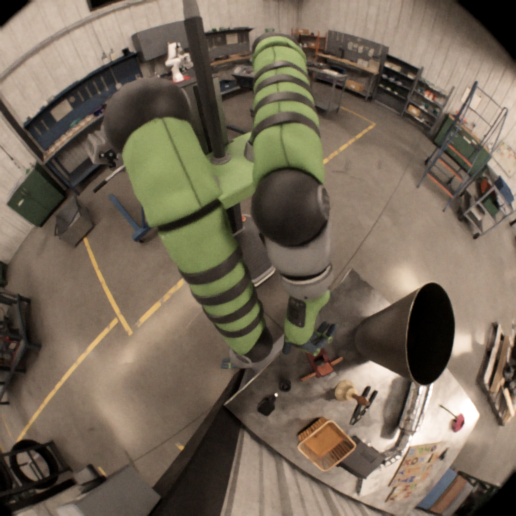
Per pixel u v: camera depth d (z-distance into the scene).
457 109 1.558
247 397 0.541
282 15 2.081
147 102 0.120
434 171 2.116
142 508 0.085
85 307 1.629
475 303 1.266
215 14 1.616
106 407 1.233
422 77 1.604
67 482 0.647
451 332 0.296
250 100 3.033
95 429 1.123
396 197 1.892
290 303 0.245
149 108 0.124
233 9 1.624
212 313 0.234
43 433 0.972
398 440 0.363
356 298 0.635
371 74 2.640
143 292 1.653
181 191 0.151
